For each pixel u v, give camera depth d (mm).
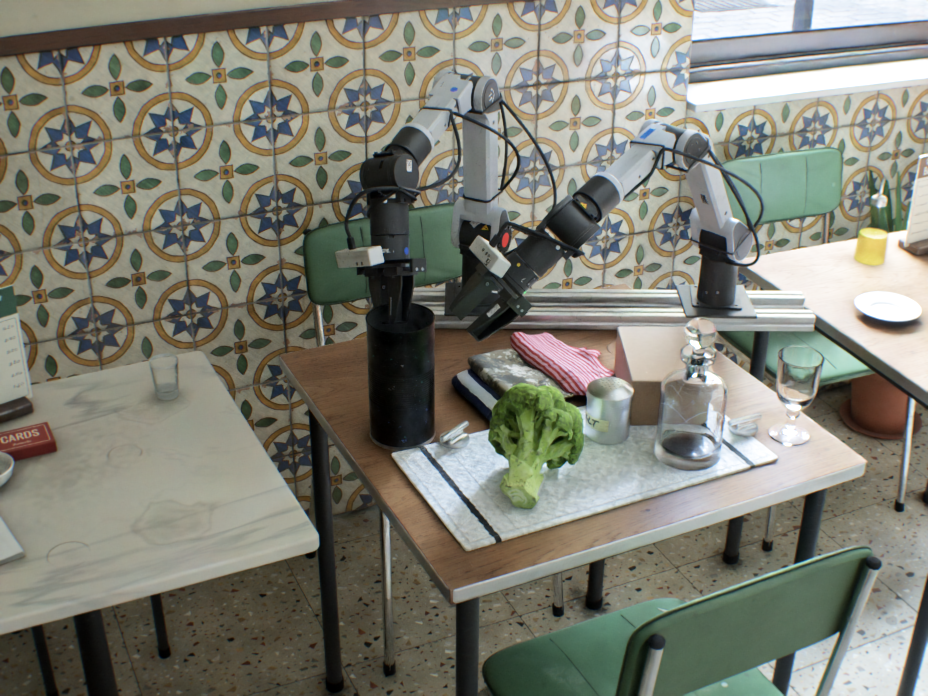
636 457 1844
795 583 1500
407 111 2591
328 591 2316
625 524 1702
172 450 1859
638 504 1744
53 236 2375
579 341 2180
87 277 2442
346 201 2621
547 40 2659
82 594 1554
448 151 2674
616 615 1985
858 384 3293
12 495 1743
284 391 2757
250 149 2477
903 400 3247
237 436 1897
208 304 2585
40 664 2340
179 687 2435
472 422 1935
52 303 2433
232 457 1845
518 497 1703
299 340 2718
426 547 1650
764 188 2876
